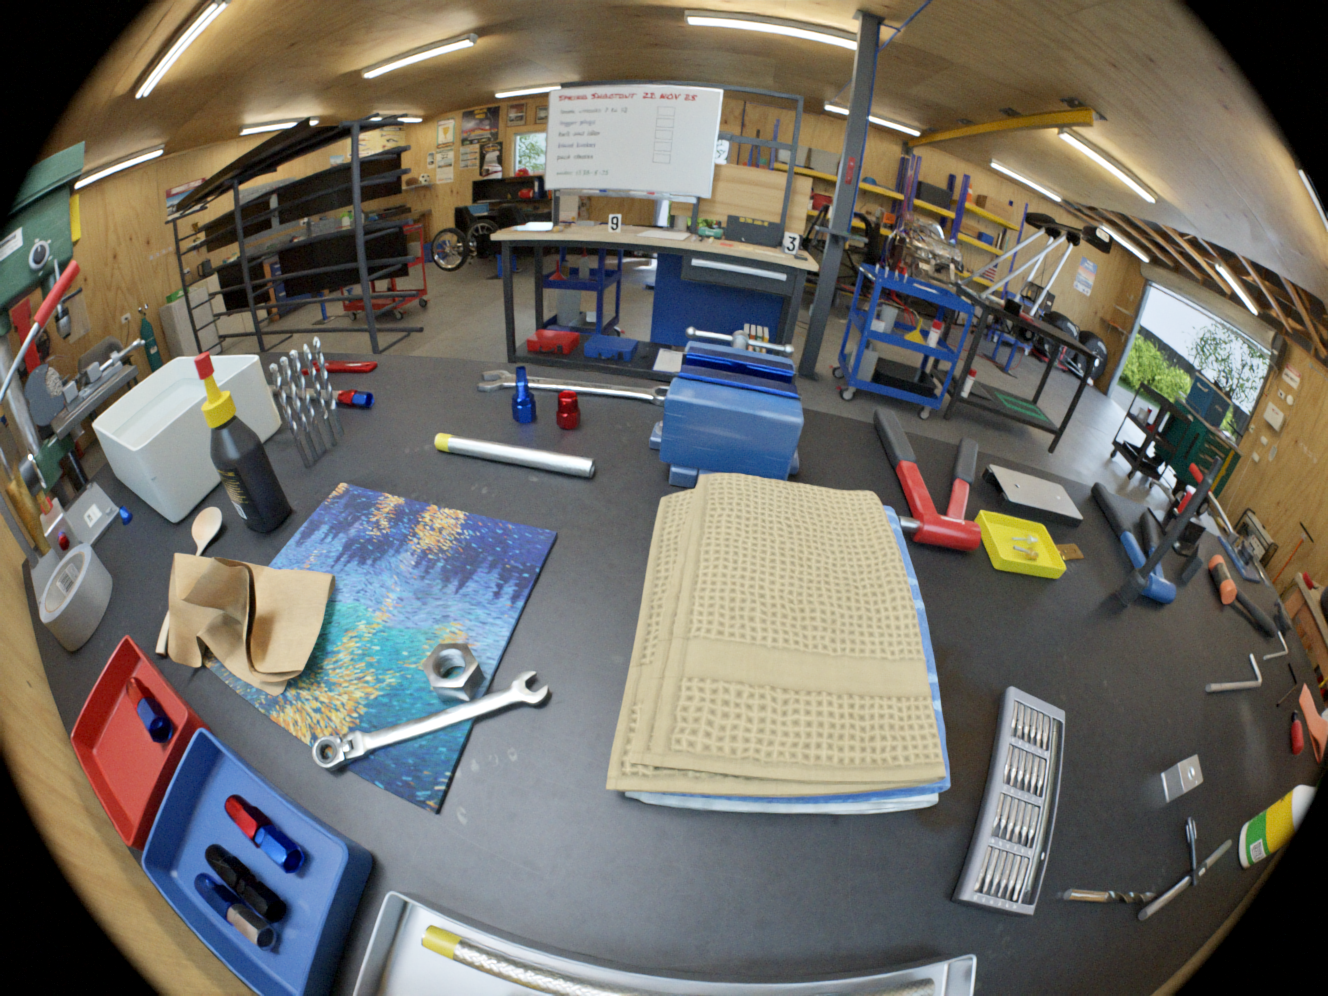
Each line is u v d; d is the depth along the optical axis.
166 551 0.239
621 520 0.350
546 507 0.353
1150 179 1.258
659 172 1.907
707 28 2.033
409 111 4.087
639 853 0.167
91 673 0.113
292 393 0.320
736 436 0.352
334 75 1.841
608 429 0.450
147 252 1.736
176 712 0.142
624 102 1.670
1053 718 0.203
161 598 0.202
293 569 0.260
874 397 2.829
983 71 1.410
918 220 3.455
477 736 0.205
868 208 5.023
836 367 2.937
